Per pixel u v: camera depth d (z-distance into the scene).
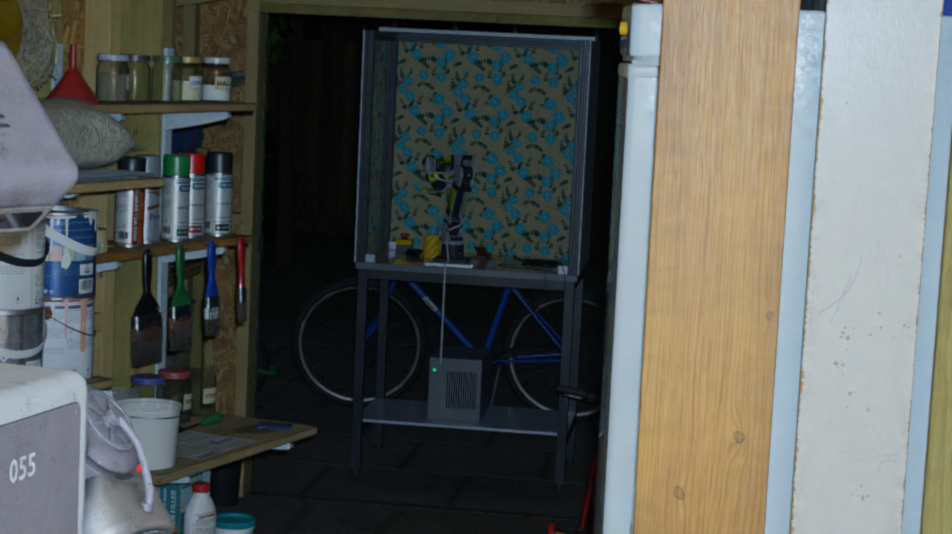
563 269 7.798
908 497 2.231
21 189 1.297
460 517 7.385
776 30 2.034
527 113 8.360
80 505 1.442
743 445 2.100
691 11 2.043
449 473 8.140
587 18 7.163
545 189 8.385
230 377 7.571
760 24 2.035
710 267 2.078
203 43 7.440
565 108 8.336
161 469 4.101
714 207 2.068
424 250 8.165
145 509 1.515
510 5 7.194
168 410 4.079
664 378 2.102
